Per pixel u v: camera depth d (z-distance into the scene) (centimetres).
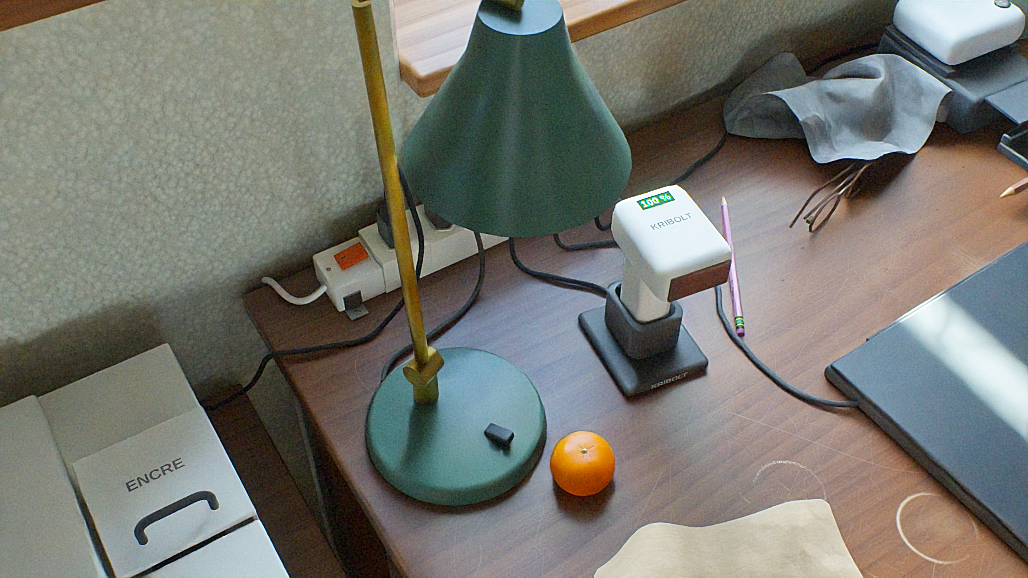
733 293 97.6
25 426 81.7
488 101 54.2
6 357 90.1
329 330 95.0
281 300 97.4
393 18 89.7
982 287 96.0
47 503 77.1
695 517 82.3
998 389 88.2
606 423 88.3
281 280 99.2
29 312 88.3
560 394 90.3
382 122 65.6
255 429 102.0
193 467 79.5
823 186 103.8
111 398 86.1
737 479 84.7
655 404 89.7
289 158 92.9
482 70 53.8
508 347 93.8
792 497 83.6
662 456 86.1
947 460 83.4
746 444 87.0
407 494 83.1
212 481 78.7
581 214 56.9
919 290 98.8
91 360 95.7
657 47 110.6
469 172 55.8
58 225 84.2
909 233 103.9
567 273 100.0
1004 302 94.8
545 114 54.3
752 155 111.8
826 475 85.0
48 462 79.5
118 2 74.7
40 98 76.2
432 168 57.3
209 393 107.6
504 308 96.9
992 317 93.6
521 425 85.5
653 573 74.7
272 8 81.9
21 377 92.5
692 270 78.0
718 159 111.3
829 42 127.8
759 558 78.4
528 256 101.5
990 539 81.1
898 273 100.2
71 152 80.5
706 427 88.1
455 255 100.1
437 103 57.5
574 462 81.5
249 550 75.6
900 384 88.5
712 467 85.4
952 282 99.5
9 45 72.4
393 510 82.6
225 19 80.3
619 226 82.0
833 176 109.6
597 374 91.8
